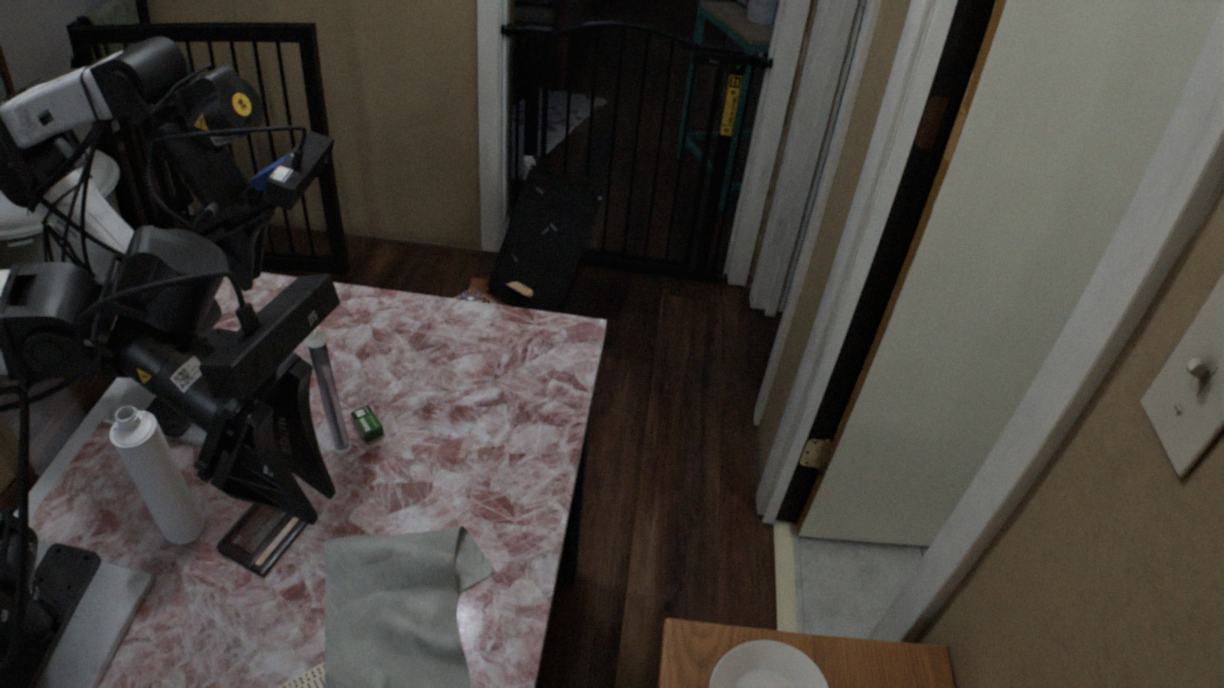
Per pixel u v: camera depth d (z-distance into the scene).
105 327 0.465
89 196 0.772
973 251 1.173
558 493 0.884
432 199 2.382
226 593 0.728
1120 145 1.025
